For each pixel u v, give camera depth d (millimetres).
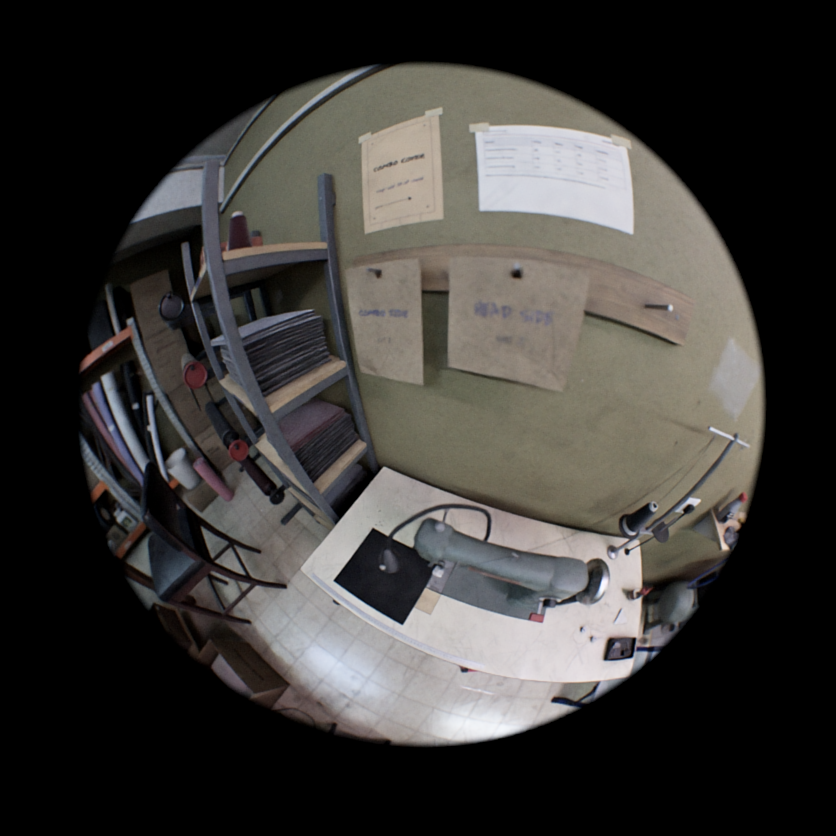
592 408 372
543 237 254
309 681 338
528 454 525
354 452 766
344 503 873
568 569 281
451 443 644
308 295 586
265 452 748
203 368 602
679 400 234
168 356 911
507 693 304
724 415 145
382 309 422
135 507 562
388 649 612
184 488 1083
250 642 425
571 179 158
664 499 332
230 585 713
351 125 192
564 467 486
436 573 381
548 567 301
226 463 1645
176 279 962
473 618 372
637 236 155
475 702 290
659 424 285
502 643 292
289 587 852
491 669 228
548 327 291
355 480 913
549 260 262
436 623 369
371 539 600
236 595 670
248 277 461
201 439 1350
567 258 244
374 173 283
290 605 748
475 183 241
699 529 225
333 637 633
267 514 1296
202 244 816
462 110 127
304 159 281
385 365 505
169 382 966
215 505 1240
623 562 378
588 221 194
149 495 283
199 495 1130
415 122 171
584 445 424
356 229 392
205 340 487
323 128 199
